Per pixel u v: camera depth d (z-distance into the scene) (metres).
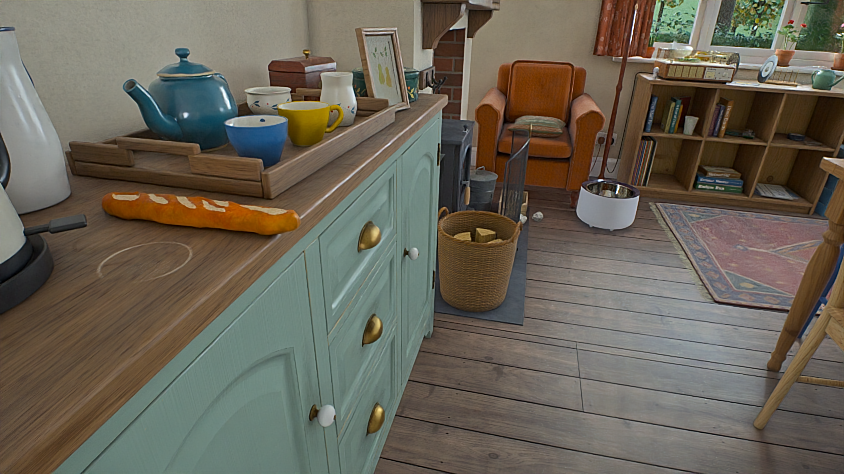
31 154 0.502
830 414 1.395
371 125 0.865
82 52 0.719
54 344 0.314
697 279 2.139
